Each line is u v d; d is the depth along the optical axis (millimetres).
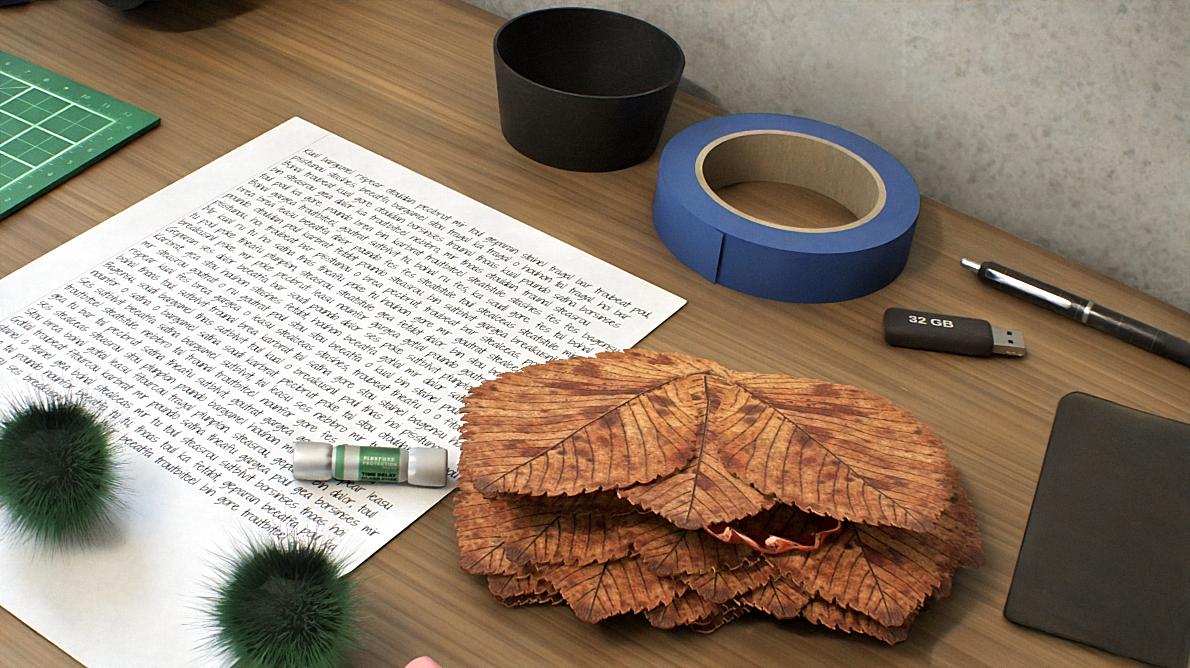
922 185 875
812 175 847
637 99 818
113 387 685
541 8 958
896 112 865
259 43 907
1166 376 765
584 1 940
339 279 755
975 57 828
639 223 813
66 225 767
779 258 765
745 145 837
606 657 606
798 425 660
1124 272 833
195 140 830
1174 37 768
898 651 621
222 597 563
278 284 748
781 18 878
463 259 775
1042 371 758
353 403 693
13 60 865
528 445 628
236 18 926
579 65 891
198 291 738
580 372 688
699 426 656
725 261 775
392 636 603
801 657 615
